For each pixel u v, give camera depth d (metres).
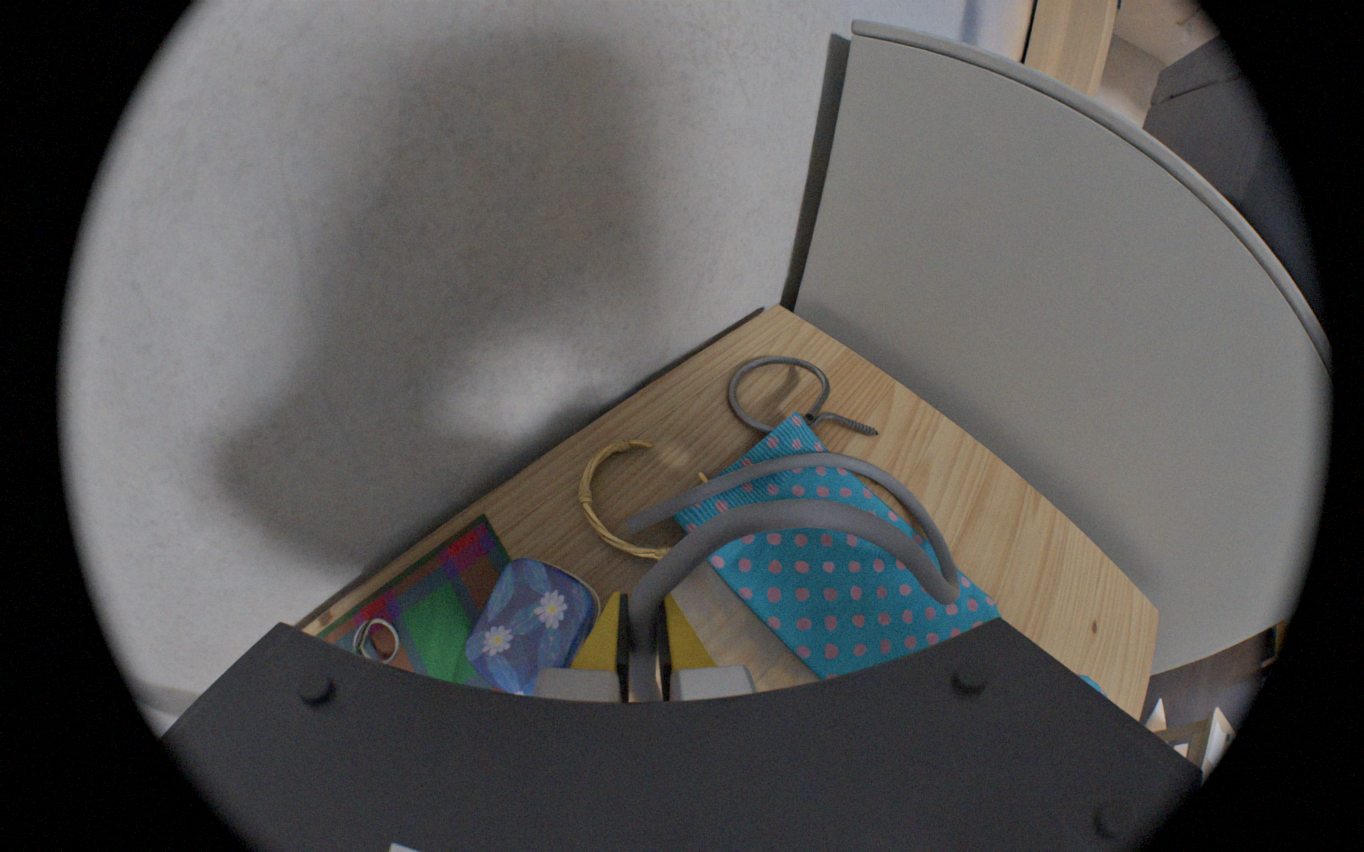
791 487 0.182
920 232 0.194
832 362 0.248
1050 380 0.167
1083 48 0.387
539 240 0.134
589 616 0.126
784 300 0.331
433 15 0.052
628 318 0.201
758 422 0.203
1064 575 0.139
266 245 0.055
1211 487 0.073
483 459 0.178
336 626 0.110
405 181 0.082
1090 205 0.102
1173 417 0.096
